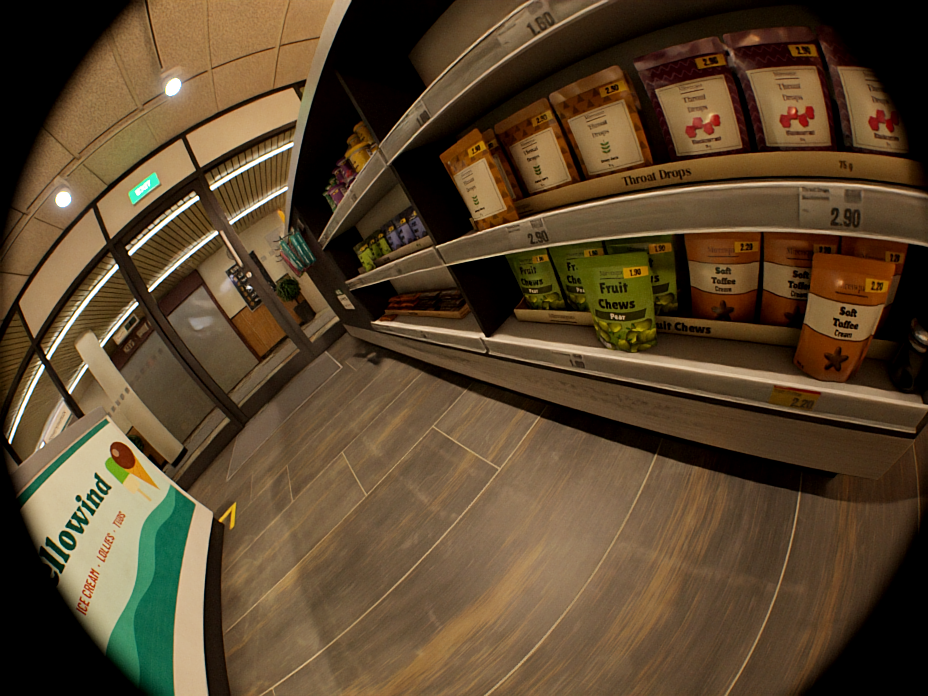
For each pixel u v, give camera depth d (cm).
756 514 23.3
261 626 35.5
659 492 37.2
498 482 56.1
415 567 45.3
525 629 28.2
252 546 64.6
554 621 27.7
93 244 70.0
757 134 12.4
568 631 25.4
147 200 101.7
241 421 183.4
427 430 81.5
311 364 218.9
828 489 15.8
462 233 50.0
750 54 7.2
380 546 52.6
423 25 26.8
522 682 20.2
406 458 75.2
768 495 23.9
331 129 50.5
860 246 8.5
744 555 20.1
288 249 92.6
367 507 64.8
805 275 15.5
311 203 89.3
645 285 29.0
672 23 11.8
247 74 106.0
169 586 28.0
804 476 20.8
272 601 43.2
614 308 32.8
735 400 22.8
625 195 25.2
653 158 25.1
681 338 31.7
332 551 55.1
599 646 21.4
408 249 66.8
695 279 28.1
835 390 11.9
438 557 45.8
